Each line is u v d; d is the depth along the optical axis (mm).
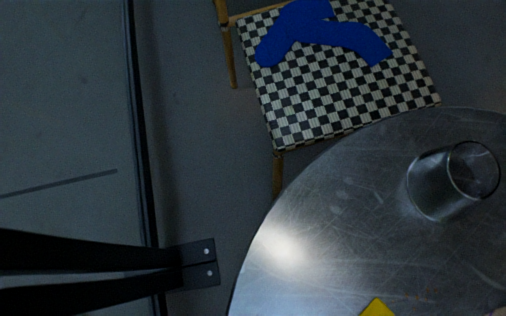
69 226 1166
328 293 360
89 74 1341
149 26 1384
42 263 424
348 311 353
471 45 1248
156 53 1342
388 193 386
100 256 592
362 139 407
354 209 384
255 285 369
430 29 1281
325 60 762
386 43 764
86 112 1291
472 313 340
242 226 1119
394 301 352
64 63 1370
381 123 410
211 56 1318
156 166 1205
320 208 387
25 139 1283
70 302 464
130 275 1096
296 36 779
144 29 1382
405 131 405
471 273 351
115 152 1233
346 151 404
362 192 388
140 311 1067
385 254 367
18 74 1380
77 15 1443
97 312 1074
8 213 1199
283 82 755
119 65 1341
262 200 1139
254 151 1192
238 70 1290
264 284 368
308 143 718
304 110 732
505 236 359
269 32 792
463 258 357
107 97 1302
